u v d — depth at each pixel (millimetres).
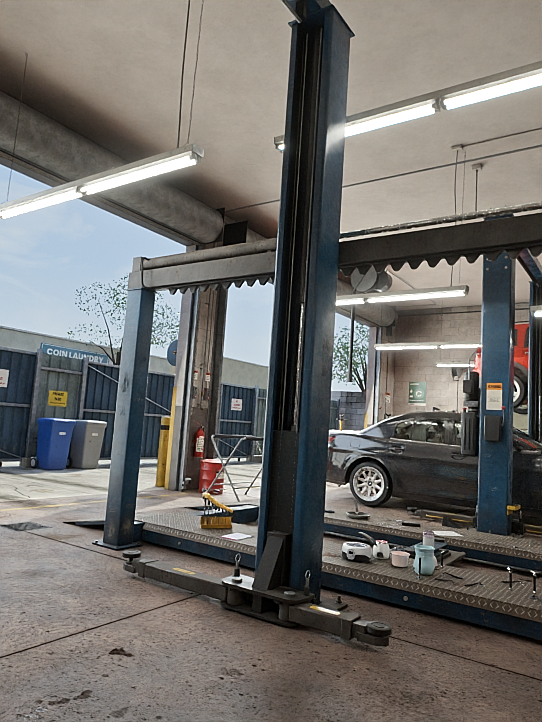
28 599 3010
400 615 3172
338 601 3250
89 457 10175
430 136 6198
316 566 3210
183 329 8294
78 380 10767
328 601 3276
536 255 2924
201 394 8365
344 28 3580
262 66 5189
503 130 5978
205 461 7935
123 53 5140
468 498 6998
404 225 3365
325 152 3354
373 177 7290
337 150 3482
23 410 9936
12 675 2144
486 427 6159
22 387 9894
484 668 2516
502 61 4894
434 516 6691
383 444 7730
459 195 7651
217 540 4109
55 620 2736
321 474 3270
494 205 7898
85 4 4556
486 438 6144
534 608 2907
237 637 2679
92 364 11142
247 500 7495
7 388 9681
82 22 4769
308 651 2570
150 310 4613
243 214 8893
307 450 3145
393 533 5031
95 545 4346
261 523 3239
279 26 4654
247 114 6011
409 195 7762
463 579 3404
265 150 6772
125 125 6414
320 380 3271
